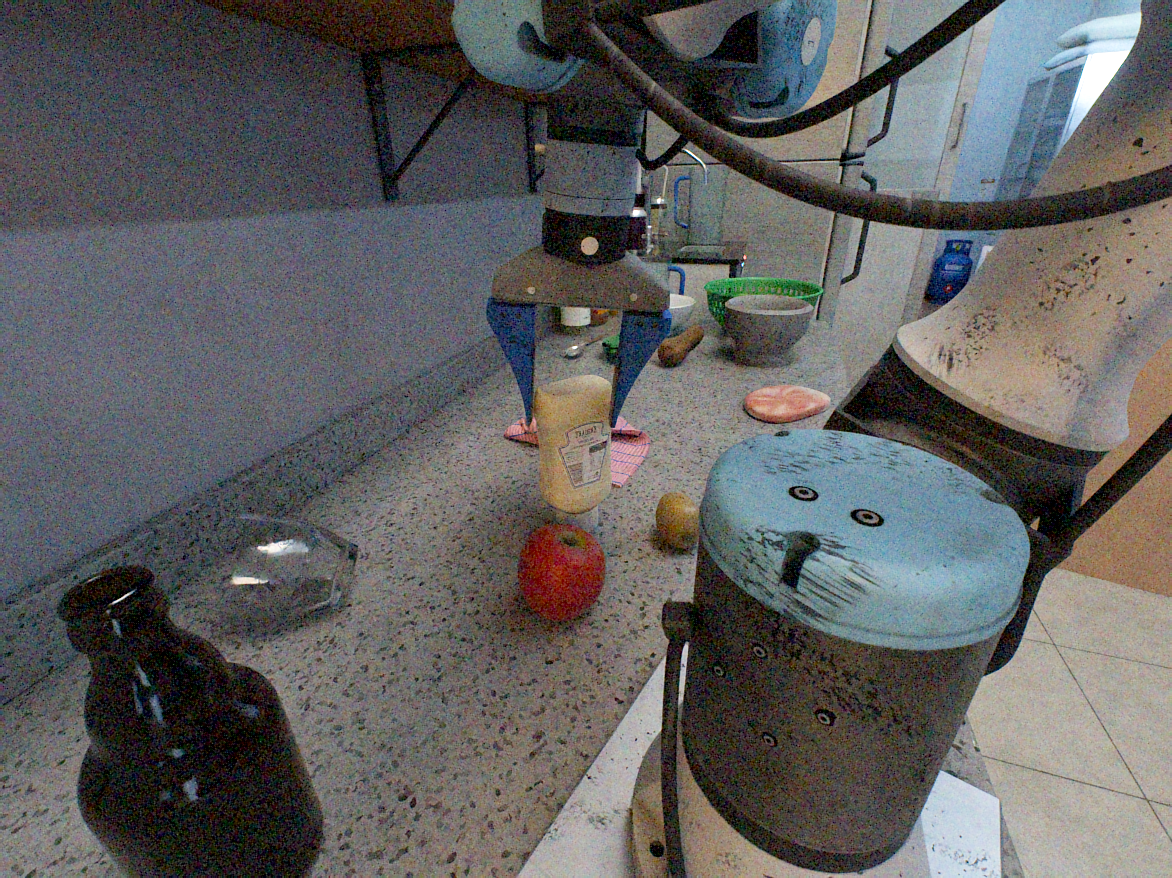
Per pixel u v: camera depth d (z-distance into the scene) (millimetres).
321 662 366
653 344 402
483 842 264
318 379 577
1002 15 4274
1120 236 164
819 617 133
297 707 335
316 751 308
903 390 218
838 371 898
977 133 4624
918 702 137
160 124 401
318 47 525
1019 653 1339
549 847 251
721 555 155
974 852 245
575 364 961
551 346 1072
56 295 354
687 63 184
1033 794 1034
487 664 362
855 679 136
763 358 919
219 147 445
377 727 321
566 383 456
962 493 153
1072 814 1000
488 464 622
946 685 135
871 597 125
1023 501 205
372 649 376
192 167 426
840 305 2406
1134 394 1381
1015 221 96
